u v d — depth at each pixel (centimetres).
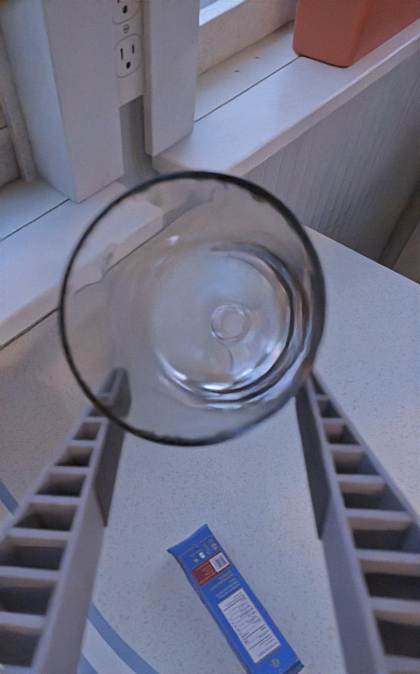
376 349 46.9
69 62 35.2
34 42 34.7
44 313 39.6
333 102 52.4
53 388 47.5
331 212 96.8
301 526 37.9
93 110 39.2
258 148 47.4
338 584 10.5
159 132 46.2
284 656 31.1
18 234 42.7
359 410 43.3
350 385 44.8
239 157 46.6
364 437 41.7
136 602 35.8
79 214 43.6
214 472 41.1
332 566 11.1
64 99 36.7
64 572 10.3
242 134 48.8
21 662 11.0
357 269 53.2
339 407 13.2
